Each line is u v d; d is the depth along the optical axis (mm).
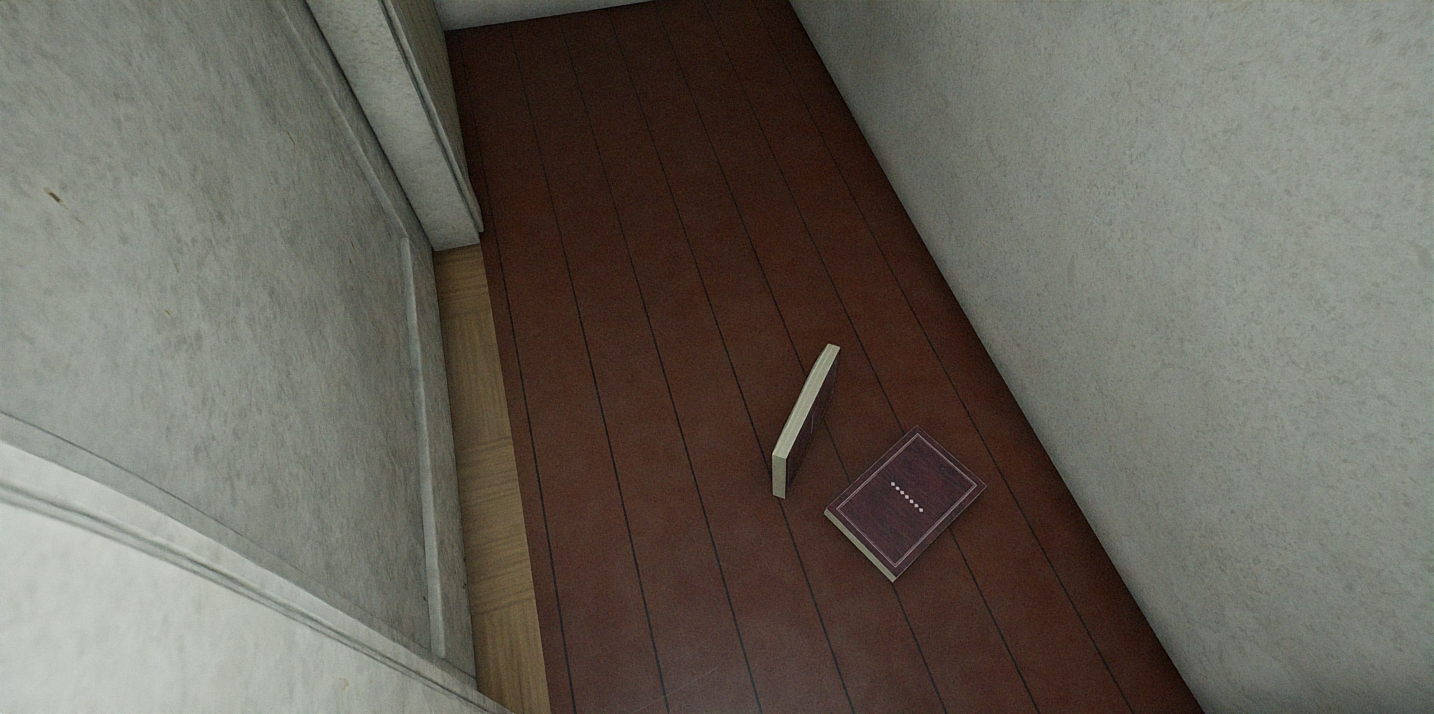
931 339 1221
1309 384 689
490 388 1159
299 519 582
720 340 1214
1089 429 1003
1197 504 851
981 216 1132
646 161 1434
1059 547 1039
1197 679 929
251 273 605
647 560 1018
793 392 1163
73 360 395
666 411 1141
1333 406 674
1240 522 801
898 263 1307
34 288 387
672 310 1245
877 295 1269
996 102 1032
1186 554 888
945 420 1141
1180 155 759
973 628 979
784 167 1431
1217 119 712
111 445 403
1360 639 719
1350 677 741
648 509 1056
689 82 1560
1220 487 813
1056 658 962
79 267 418
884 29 1299
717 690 933
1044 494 1080
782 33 1651
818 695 932
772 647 961
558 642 961
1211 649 892
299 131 810
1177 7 729
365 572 686
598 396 1154
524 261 1296
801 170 1428
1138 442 918
